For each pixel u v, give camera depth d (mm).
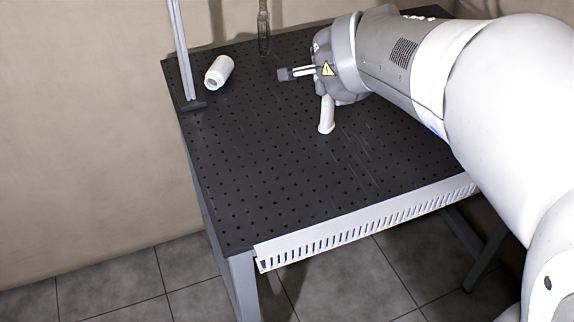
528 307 131
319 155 833
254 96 966
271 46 1115
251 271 772
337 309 1447
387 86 311
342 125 893
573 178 121
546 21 176
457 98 189
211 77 951
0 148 1105
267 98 960
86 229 1441
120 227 1501
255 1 1131
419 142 853
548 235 121
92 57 1052
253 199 759
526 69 160
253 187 778
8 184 1191
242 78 1016
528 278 132
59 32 974
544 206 135
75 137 1185
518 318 158
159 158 1363
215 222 724
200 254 1612
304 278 1535
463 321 1393
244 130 887
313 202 752
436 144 849
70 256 1499
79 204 1354
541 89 150
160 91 1201
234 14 1133
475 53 184
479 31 191
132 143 1281
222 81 969
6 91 1010
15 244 1354
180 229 1637
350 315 1430
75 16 966
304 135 873
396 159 821
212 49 1111
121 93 1155
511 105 158
